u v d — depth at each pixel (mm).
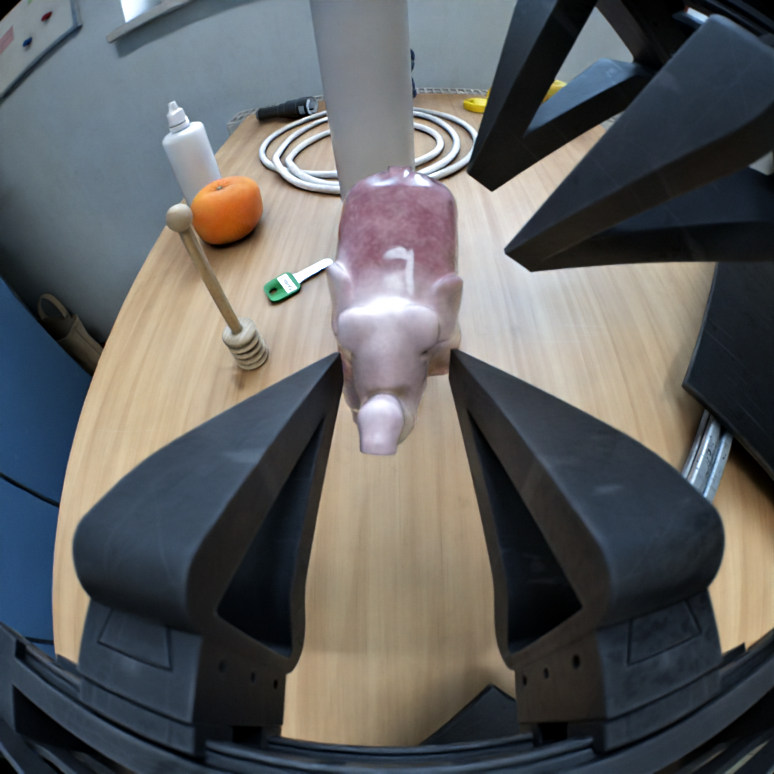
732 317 189
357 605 154
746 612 117
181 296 257
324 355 220
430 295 88
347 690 133
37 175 525
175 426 203
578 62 448
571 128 75
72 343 908
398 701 130
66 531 170
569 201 55
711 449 153
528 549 68
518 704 51
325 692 133
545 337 218
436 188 89
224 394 212
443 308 90
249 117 462
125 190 673
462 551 164
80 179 598
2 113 279
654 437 181
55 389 723
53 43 204
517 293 236
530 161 85
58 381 736
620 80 60
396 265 87
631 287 237
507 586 64
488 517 76
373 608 153
